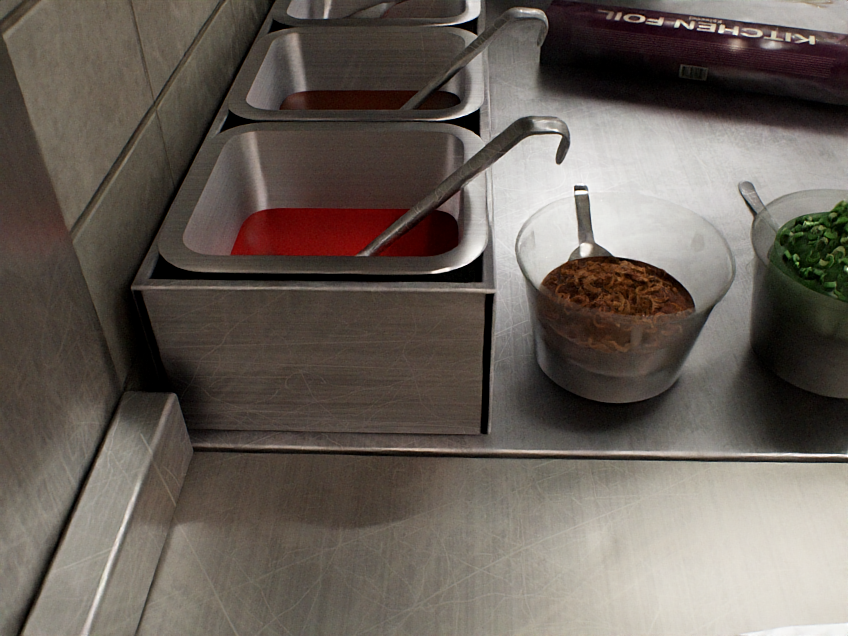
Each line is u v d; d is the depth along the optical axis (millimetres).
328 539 428
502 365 524
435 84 610
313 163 550
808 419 485
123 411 430
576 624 389
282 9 705
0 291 323
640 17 832
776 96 806
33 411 350
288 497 449
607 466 461
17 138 334
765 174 695
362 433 483
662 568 411
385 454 476
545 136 750
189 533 432
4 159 324
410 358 444
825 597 397
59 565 360
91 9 407
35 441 352
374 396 463
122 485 393
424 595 403
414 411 469
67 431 381
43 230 356
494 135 753
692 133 751
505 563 415
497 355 532
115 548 368
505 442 476
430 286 416
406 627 390
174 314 431
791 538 423
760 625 387
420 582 408
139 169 473
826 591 399
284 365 451
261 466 466
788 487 447
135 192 468
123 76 448
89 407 404
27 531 345
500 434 481
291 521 437
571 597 400
